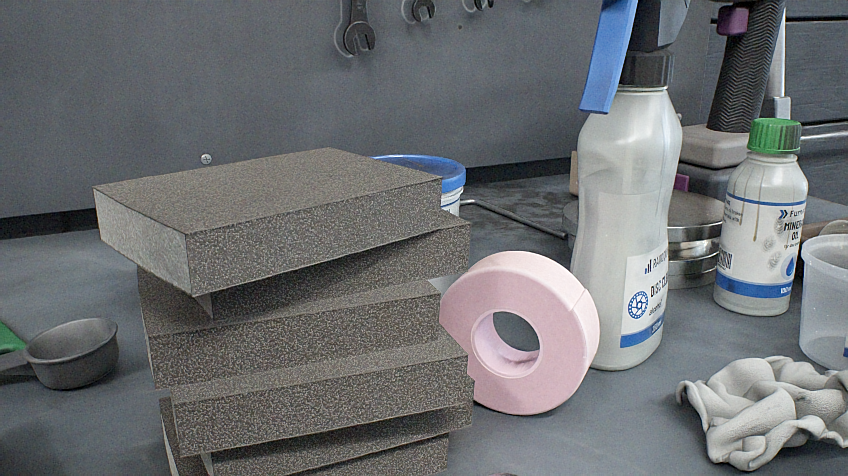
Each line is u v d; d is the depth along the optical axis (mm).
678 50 772
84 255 541
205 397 244
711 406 328
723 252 454
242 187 264
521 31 691
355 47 614
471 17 666
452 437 329
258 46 597
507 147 719
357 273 274
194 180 273
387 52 643
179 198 250
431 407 274
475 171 734
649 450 320
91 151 567
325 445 275
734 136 589
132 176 584
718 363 393
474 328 340
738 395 349
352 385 261
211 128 599
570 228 526
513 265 328
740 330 430
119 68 559
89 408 349
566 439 328
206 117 595
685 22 766
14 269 515
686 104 797
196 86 585
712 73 825
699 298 473
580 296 331
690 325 436
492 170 742
